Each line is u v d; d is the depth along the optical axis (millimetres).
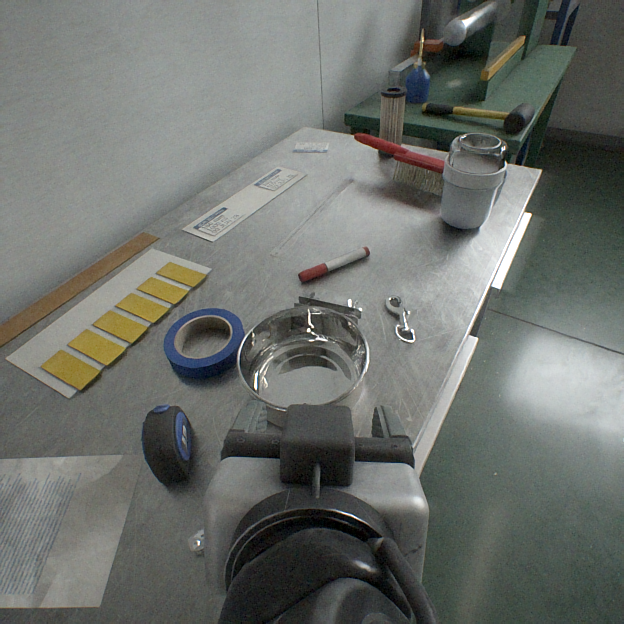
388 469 183
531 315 1732
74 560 391
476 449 1317
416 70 1265
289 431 174
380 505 163
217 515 162
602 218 2231
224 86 919
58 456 473
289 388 524
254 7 914
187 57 812
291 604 127
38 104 617
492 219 781
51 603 366
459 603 1024
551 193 2452
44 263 707
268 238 775
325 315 538
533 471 1254
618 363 1528
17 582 380
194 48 818
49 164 660
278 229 796
